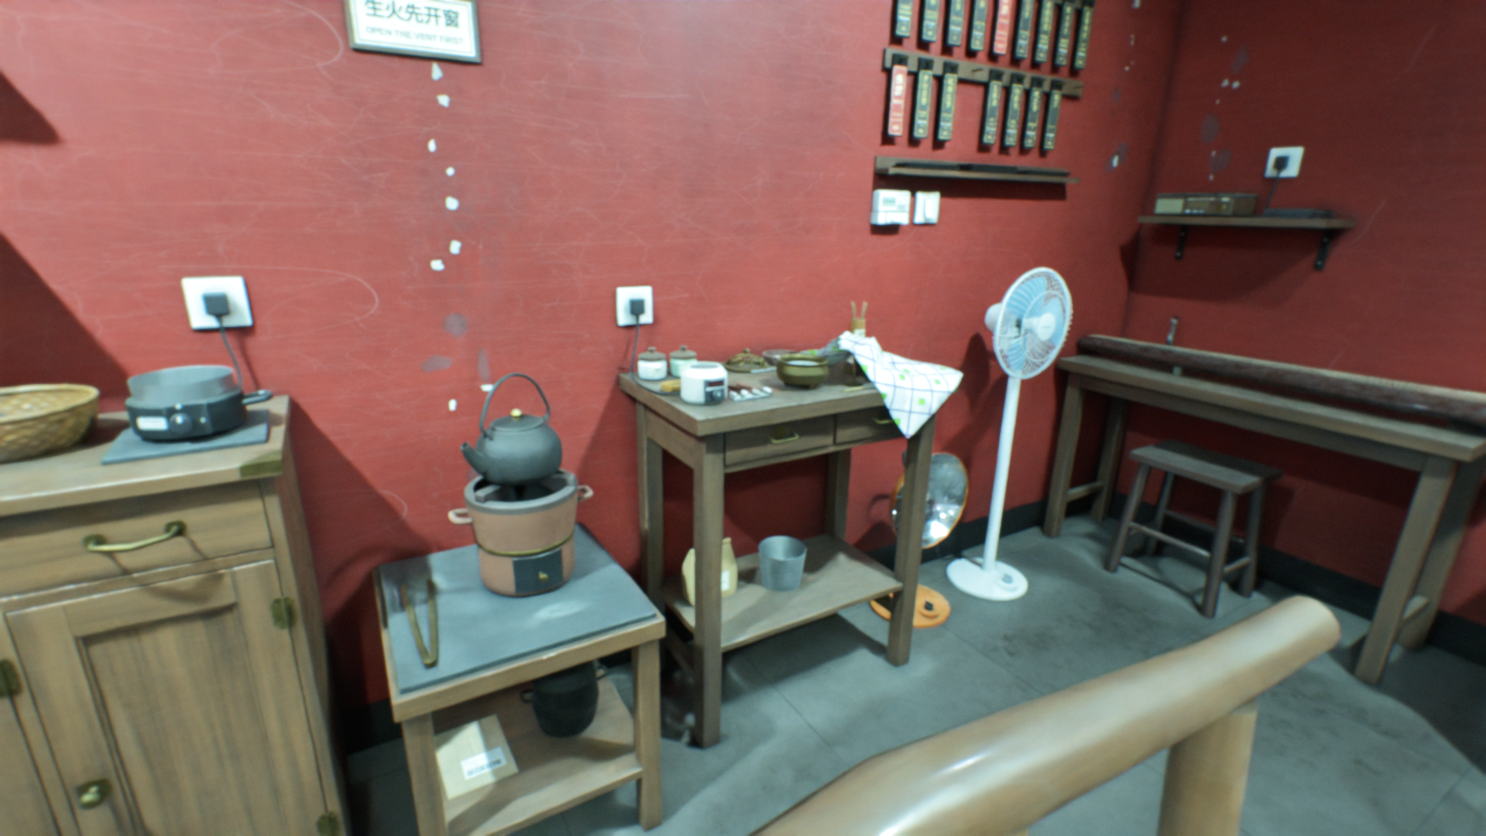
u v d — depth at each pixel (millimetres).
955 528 2469
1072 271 2421
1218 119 2299
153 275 1157
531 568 1256
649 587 1751
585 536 1517
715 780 1499
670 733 1630
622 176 1518
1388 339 2003
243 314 1227
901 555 1795
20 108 1028
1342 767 1564
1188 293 2453
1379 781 1527
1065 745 256
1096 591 2273
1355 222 2031
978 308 2223
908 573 1789
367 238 1301
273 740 1086
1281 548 2312
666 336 1677
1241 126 2245
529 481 1231
